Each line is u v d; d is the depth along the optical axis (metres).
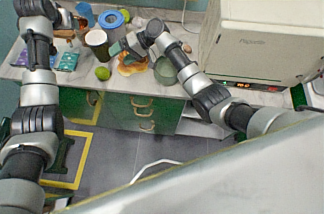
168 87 0.739
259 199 0.108
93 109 1.065
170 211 0.105
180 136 1.523
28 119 0.368
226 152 0.123
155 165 1.177
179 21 0.894
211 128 1.442
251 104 0.709
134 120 1.171
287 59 0.528
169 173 0.117
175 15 0.865
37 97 0.400
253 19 0.457
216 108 0.433
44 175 1.391
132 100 0.827
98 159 1.442
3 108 1.213
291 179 0.113
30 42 0.425
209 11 0.636
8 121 0.981
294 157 0.119
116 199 0.108
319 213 0.105
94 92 0.836
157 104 0.877
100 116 1.180
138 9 0.859
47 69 0.434
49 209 1.181
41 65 0.424
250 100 0.715
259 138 0.128
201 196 0.109
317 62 0.524
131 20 0.899
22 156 0.300
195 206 0.107
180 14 0.856
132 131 1.540
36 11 0.430
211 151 1.472
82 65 0.783
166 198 0.108
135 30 0.871
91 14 0.821
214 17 0.542
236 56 0.542
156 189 0.110
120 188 0.124
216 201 0.108
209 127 1.446
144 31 0.576
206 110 0.463
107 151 1.469
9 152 0.307
